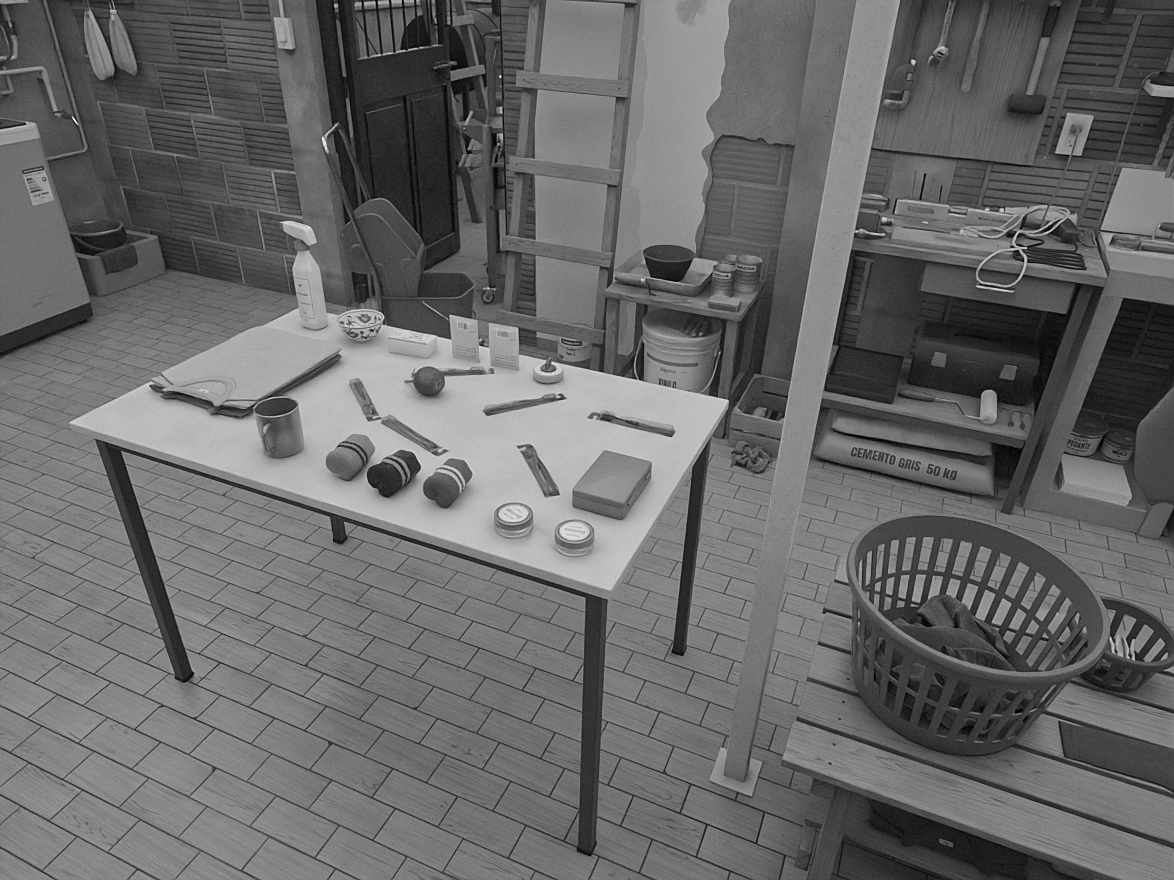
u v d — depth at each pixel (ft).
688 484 9.515
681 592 6.862
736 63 9.525
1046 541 8.779
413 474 4.939
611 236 10.184
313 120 12.286
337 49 12.052
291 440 5.141
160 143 13.710
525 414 5.752
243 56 12.244
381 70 12.850
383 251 10.361
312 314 6.784
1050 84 8.441
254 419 5.586
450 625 7.451
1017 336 9.514
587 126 10.583
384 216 10.827
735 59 9.509
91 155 14.494
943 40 8.548
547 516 4.739
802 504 9.235
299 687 6.789
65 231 12.158
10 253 11.503
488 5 23.503
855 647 4.822
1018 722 4.366
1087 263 7.926
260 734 6.382
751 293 10.083
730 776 6.131
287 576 7.955
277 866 5.484
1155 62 8.063
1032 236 8.641
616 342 10.410
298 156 12.714
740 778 6.097
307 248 6.564
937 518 5.142
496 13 21.055
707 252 10.794
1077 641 5.048
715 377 11.620
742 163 10.075
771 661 7.187
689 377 10.406
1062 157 8.756
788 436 4.585
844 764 4.515
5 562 8.012
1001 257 7.960
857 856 5.662
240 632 7.303
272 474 5.026
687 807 5.947
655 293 9.969
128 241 14.767
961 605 5.021
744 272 9.976
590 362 10.784
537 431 5.557
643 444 5.452
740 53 9.458
